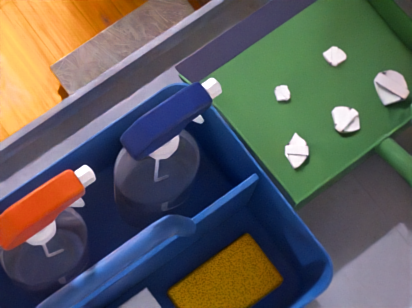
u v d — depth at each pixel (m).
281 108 1.191
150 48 1.193
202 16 1.212
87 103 1.195
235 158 1.101
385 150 1.117
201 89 0.913
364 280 1.133
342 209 1.158
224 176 1.161
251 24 1.225
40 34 2.231
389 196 1.163
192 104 0.904
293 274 1.130
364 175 1.170
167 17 2.177
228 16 1.231
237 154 1.089
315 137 1.180
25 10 2.248
